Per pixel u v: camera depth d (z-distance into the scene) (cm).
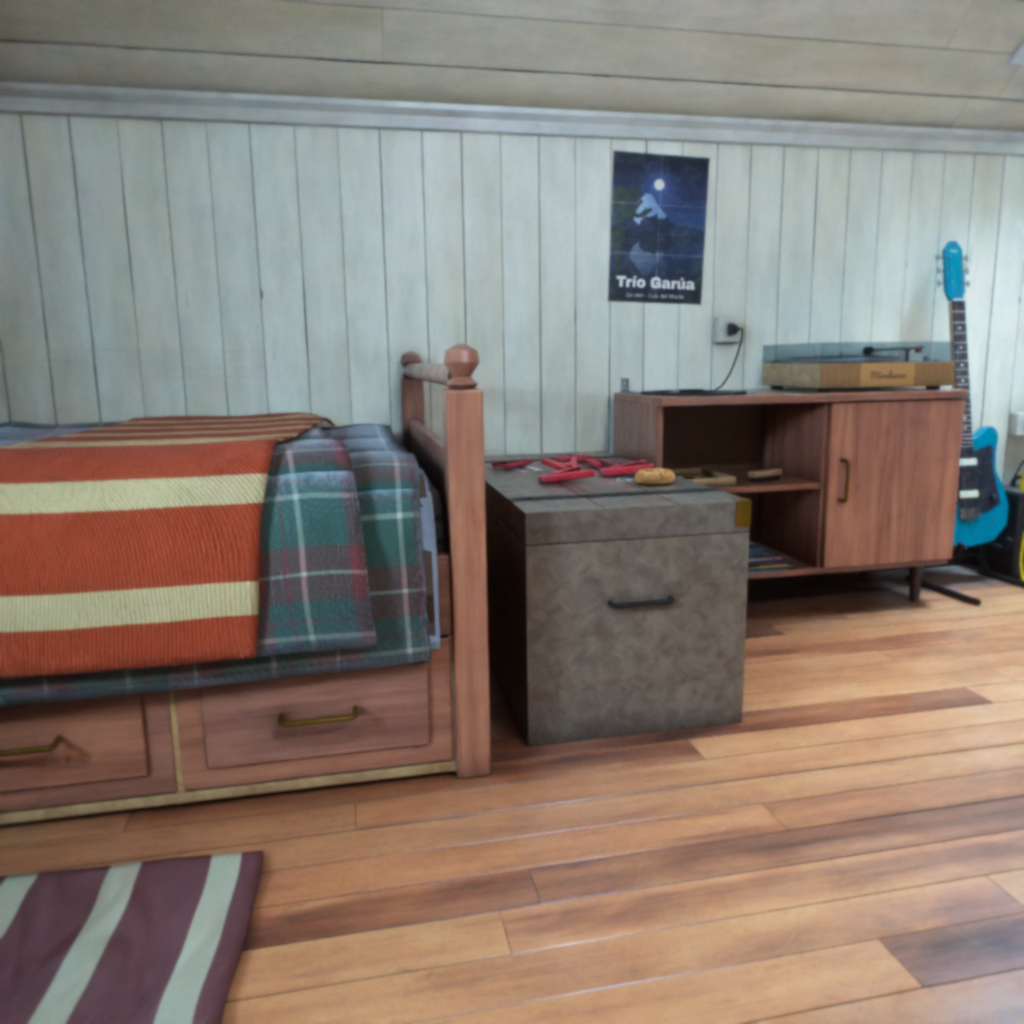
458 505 131.9
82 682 121.1
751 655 196.6
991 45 227.6
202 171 209.1
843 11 212.7
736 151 237.5
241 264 214.8
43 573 115.1
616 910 106.6
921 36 222.1
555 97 221.2
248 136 209.9
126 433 166.7
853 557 223.2
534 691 150.2
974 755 146.2
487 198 225.1
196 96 203.3
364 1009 91.0
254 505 122.2
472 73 211.9
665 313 241.5
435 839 123.1
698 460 246.4
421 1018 89.6
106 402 213.7
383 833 124.9
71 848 122.2
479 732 139.6
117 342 211.8
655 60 216.4
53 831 126.7
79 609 116.1
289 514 123.8
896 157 248.2
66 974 96.1
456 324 229.3
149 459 125.0
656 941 100.9
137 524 118.5
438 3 195.8
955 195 254.6
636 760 146.2
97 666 117.3
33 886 111.7
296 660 127.7
